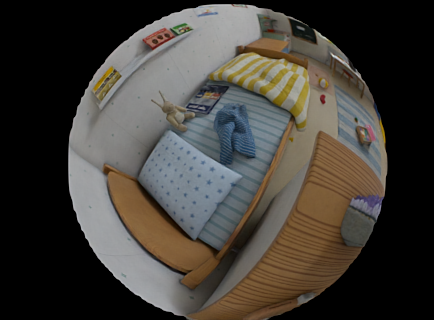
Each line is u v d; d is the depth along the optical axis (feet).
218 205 1.742
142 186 2.446
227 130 1.855
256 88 2.253
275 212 0.994
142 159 2.559
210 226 1.780
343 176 0.362
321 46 2.943
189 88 2.822
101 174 1.442
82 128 0.808
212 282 0.964
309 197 0.382
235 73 2.551
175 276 0.789
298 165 2.878
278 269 0.310
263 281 0.300
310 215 0.359
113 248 0.521
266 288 0.280
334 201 0.345
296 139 3.110
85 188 0.719
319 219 0.342
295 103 1.955
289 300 0.194
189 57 2.188
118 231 0.816
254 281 0.308
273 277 0.299
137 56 1.133
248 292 0.286
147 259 0.786
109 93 0.979
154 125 2.497
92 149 1.223
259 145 2.058
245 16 2.020
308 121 3.203
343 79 3.571
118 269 0.322
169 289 0.536
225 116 2.077
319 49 3.398
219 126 1.962
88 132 1.010
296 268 0.290
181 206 1.666
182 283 0.727
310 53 4.382
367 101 2.659
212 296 0.584
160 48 1.236
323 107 3.247
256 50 3.028
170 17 0.667
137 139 2.233
